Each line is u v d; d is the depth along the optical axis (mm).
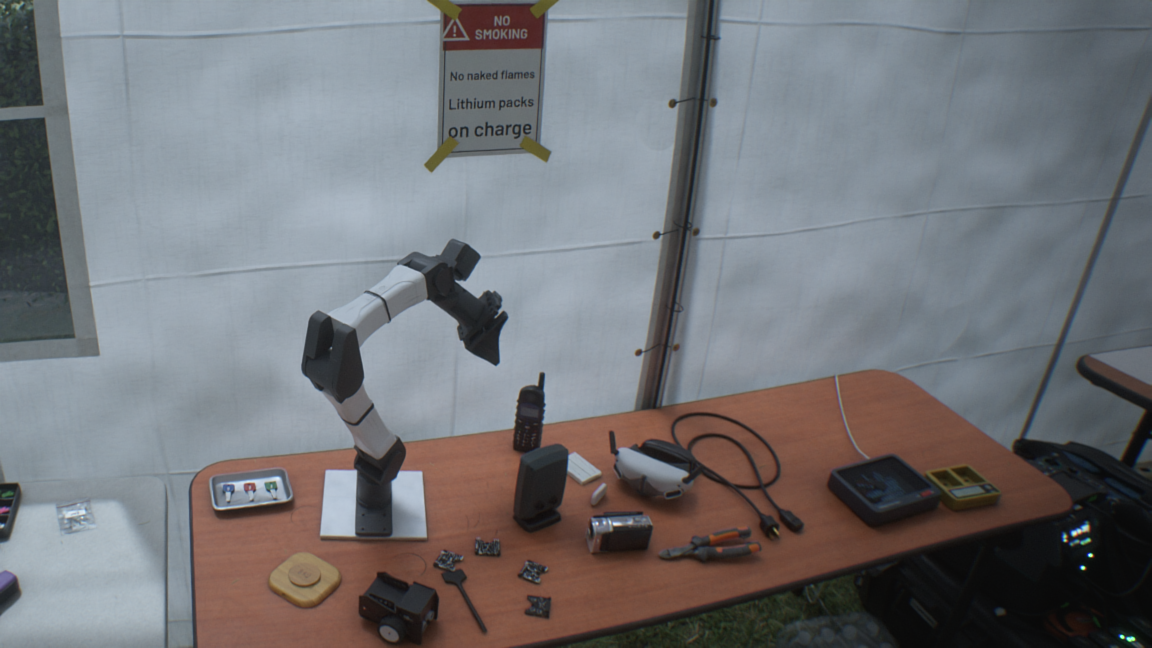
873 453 1610
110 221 1532
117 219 1533
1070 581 1585
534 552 1431
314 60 1478
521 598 1327
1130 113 1815
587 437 1753
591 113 1589
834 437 1678
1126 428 2287
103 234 1538
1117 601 1621
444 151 1563
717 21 1519
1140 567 1575
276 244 1596
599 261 1714
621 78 1571
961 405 2098
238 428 1734
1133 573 1527
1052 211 1889
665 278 1751
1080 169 1854
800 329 1874
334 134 1535
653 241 1717
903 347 1965
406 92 1525
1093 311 2058
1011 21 1660
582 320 1761
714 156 1665
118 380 1653
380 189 1586
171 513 1792
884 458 1532
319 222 1593
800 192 1730
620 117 1601
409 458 1713
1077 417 2223
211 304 1622
